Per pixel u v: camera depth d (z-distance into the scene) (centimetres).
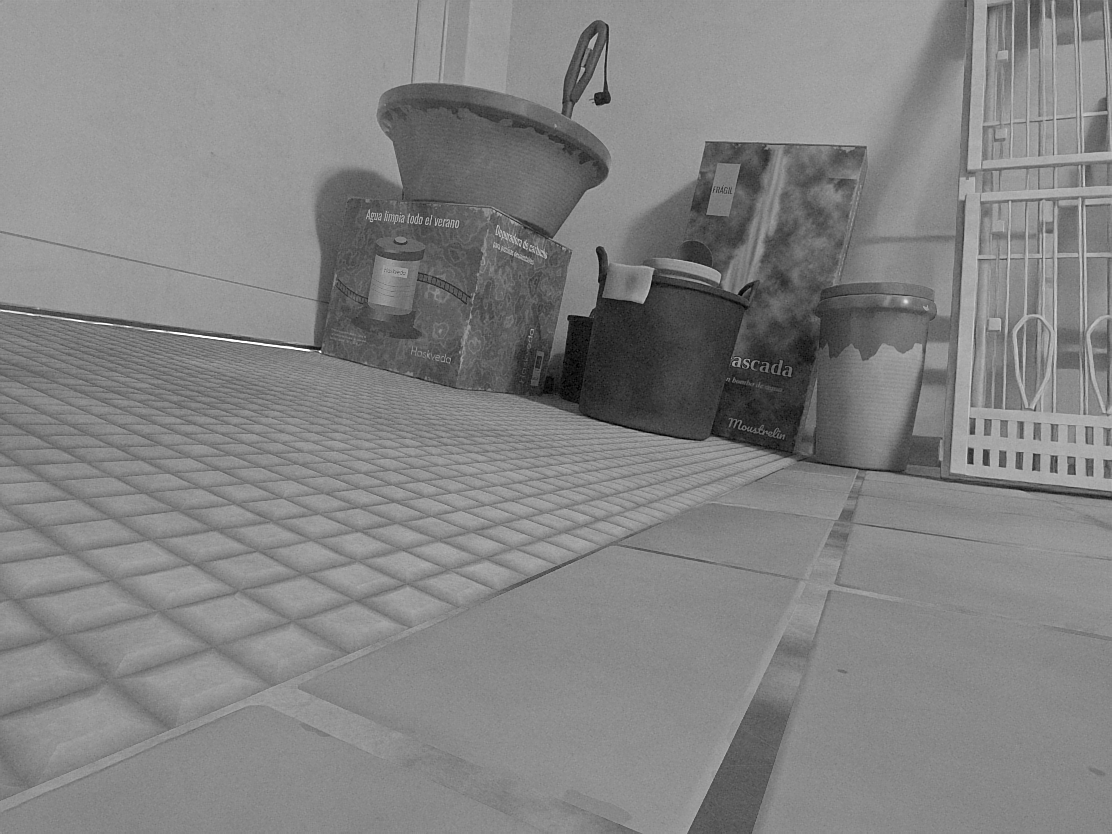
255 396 71.5
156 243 126.6
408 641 22.5
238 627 21.3
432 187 139.4
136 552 25.1
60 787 13.0
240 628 21.3
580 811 14.0
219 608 22.1
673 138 185.4
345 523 34.6
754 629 26.5
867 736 18.1
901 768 16.5
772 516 57.3
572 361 172.8
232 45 136.7
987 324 116.5
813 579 36.2
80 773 13.7
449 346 138.5
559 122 131.1
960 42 151.3
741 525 51.4
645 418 127.0
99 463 35.6
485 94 126.1
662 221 186.9
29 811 12.2
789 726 18.5
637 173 190.7
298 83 152.7
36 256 107.6
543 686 19.8
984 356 117.9
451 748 15.9
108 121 116.5
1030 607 33.1
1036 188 144.0
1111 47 137.4
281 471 42.1
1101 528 66.2
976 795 15.5
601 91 196.5
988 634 28.2
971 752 17.6
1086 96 139.6
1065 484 102.7
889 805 14.8
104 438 41.0
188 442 44.5
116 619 20.3
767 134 172.8
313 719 16.9
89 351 79.1
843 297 126.0
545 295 160.2
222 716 16.6
